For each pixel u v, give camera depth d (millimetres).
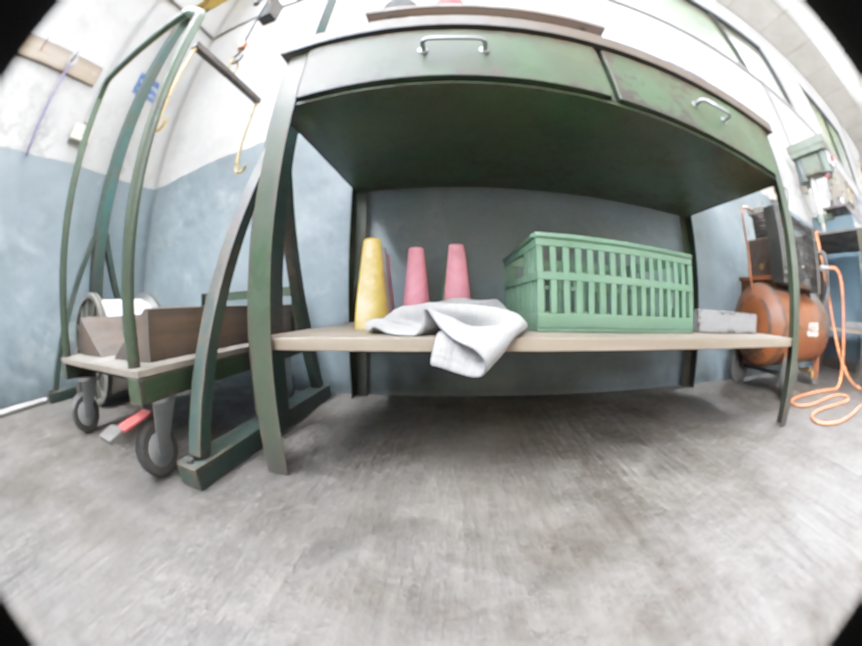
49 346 468
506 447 583
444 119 498
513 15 640
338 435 643
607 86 339
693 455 410
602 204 875
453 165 725
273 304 601
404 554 291
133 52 193
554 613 183
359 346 428
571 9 749
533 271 528
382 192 928
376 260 599
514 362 947
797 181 676
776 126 641
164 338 393
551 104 406
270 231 413
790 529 120
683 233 826
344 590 225
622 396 852
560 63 342
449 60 358
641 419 643
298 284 744
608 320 493
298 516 344
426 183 856
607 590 193
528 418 740
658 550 223
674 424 572
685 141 379
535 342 410
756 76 584
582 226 890
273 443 444
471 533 329
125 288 283
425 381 972
